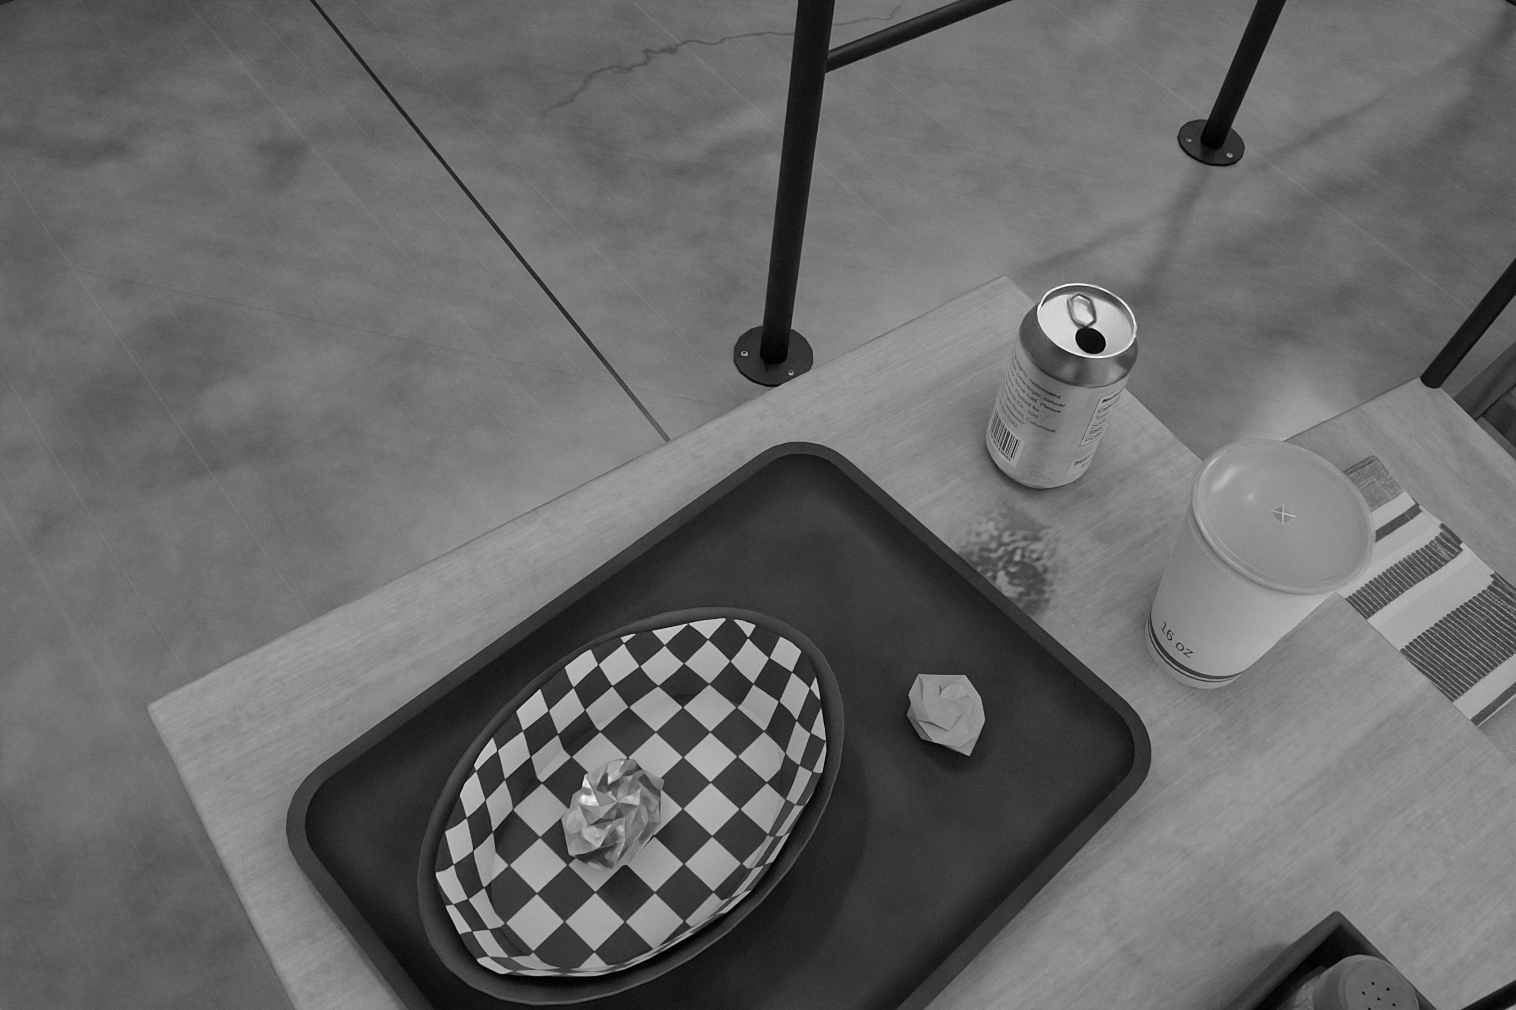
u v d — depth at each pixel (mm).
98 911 1368
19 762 1453
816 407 846
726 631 696
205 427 1727
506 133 2087
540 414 1777
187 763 684
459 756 693
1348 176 2173
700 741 703
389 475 1704
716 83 2191
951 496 814
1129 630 769
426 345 1831
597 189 2029
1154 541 806
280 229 1937
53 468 1675
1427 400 1280
